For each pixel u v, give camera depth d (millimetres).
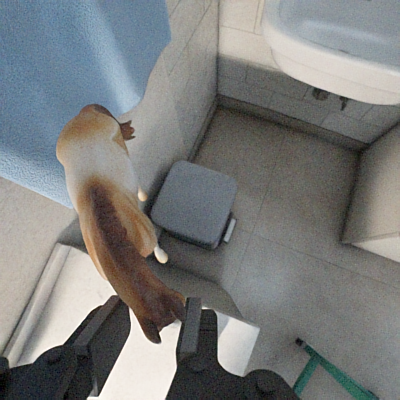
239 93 1302
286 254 1208
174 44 652
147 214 983
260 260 1209
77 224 533
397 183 898
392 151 1005
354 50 653
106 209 120
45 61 239
